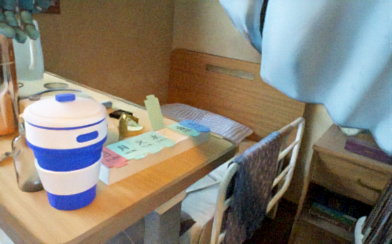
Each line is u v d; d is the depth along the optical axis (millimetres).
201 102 1731
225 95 1617
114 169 398
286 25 79
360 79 77
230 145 567
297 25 76
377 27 65
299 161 1518
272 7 80
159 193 386
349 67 80
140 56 1660
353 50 76
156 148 457
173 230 471
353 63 78
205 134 563
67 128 290
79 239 295
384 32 64
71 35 1290
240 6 90
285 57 86
